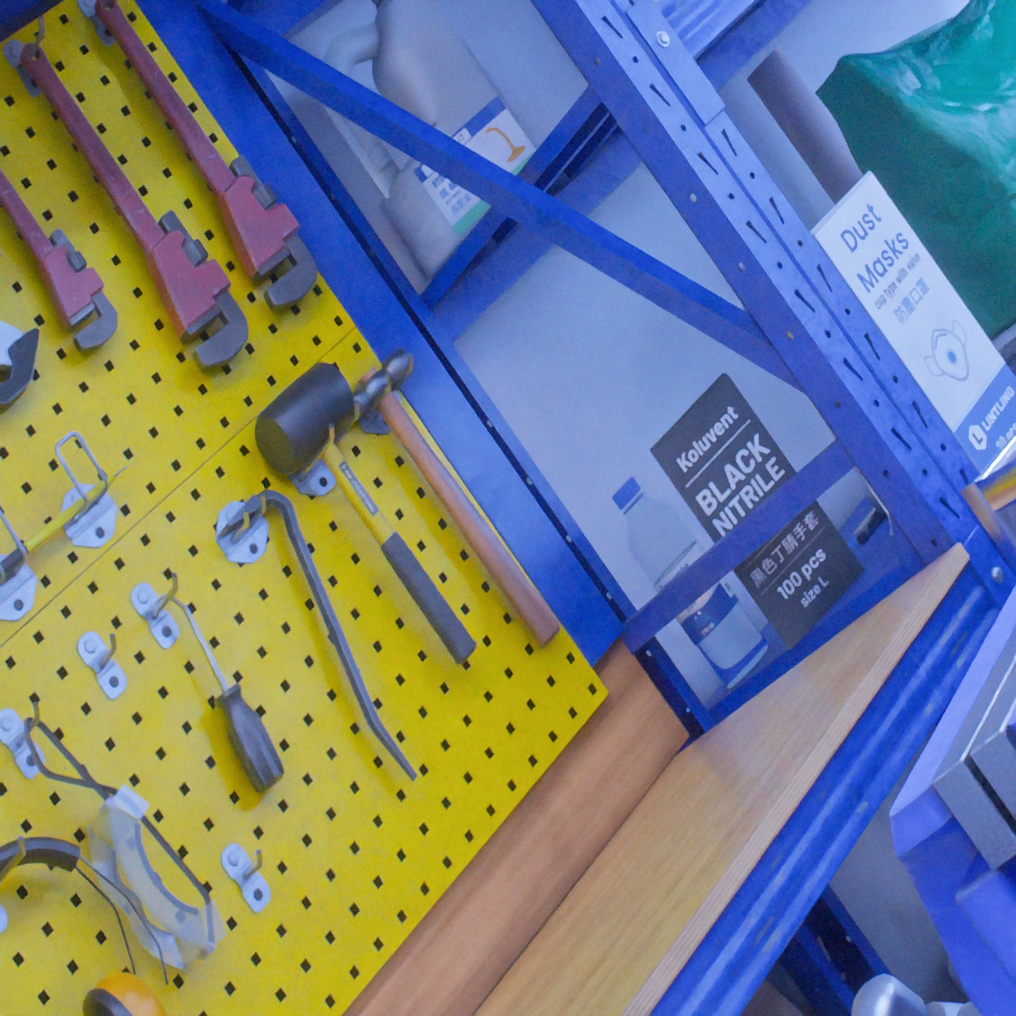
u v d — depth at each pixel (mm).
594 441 2810
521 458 2652
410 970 2282
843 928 2606
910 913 2753
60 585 2241
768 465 2516
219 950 2164
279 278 2541
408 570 2407
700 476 2513
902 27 3469
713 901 1860
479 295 2735
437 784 2371
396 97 2708
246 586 2352
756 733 2264
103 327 2359
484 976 2322
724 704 2618
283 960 2194
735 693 2600
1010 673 606
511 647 2494
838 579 2505
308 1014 2183
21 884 2088
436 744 2391
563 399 2813
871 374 2232
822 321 2224
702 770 2349
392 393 2519
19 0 2563
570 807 2466
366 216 2772
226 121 2596
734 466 2515
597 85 2257
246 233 2492
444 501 2498
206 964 2151
